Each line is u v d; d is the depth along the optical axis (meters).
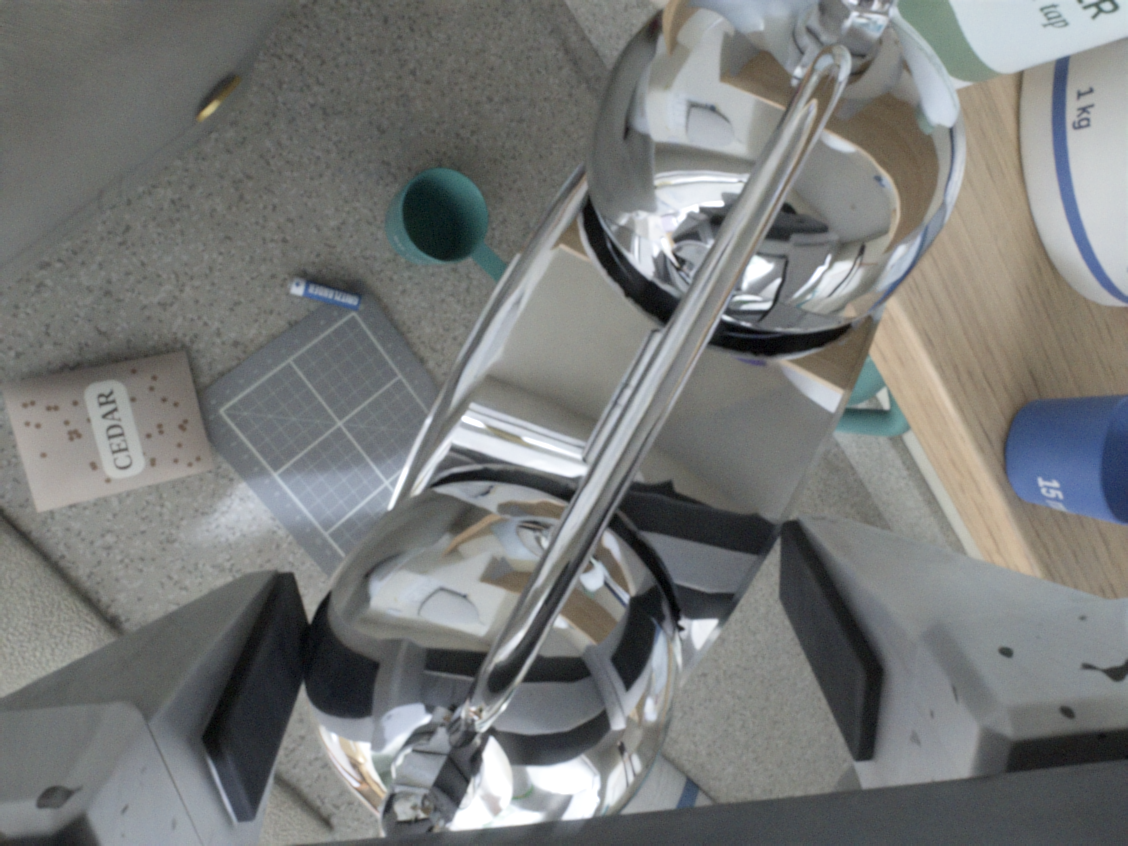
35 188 0.239
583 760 0.078
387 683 0.079
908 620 0.067
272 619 0.087
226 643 0.079
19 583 0.402
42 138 0.219
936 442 0.250
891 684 0.069
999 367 0.244
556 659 0.077
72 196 0.285
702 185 0.081
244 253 0.457
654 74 0.083
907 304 0.220
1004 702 0.052
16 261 0.308
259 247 0.461
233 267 0.454
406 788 0.073
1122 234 0.228
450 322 0.524
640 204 0.086
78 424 0.406
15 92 0.206
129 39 0.219
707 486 0.094
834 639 0.078
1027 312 0.250
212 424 0.451
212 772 0.073
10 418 0.399
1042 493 0.240
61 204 0.284
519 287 0.097
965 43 0.170
